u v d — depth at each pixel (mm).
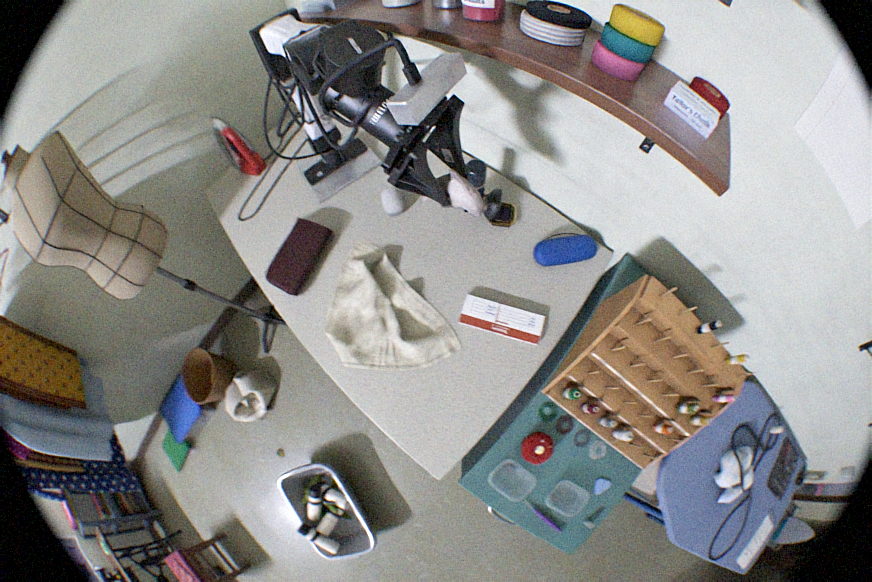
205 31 457
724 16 107
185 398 1073
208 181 861
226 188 784
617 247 602
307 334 585
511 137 591
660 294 356
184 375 1058
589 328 491
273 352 1321
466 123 655
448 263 624
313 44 231
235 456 1106
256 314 1214
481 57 453
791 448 266
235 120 801
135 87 376
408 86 205
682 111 187
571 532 370
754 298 336
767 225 244
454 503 1018
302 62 233
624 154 411
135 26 225
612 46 188
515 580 814
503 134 600
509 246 630
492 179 701
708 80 198
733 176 260
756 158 206
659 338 370
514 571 840
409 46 537
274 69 369
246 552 855
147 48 323
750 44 105
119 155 458
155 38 323
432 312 586
